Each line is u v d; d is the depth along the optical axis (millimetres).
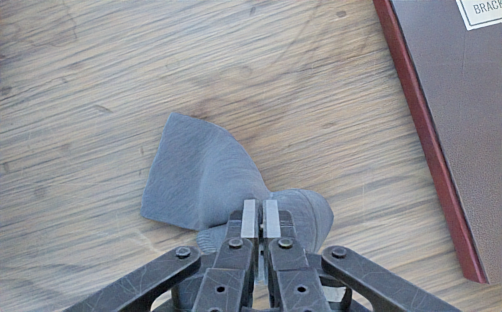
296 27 282
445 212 245
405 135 261
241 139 268
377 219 251
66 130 277
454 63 244
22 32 296
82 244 260
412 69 249
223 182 195
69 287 255
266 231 137
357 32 278
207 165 236
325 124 266
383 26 273
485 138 233
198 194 245
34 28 296
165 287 108
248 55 280
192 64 281
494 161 230
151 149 270
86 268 256
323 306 89
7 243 263
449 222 242
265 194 185
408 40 249
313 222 179
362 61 274
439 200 251
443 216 249
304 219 177
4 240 264
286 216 157
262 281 248
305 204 180
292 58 277
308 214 178
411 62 250
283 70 276
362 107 267
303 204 179
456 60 244
